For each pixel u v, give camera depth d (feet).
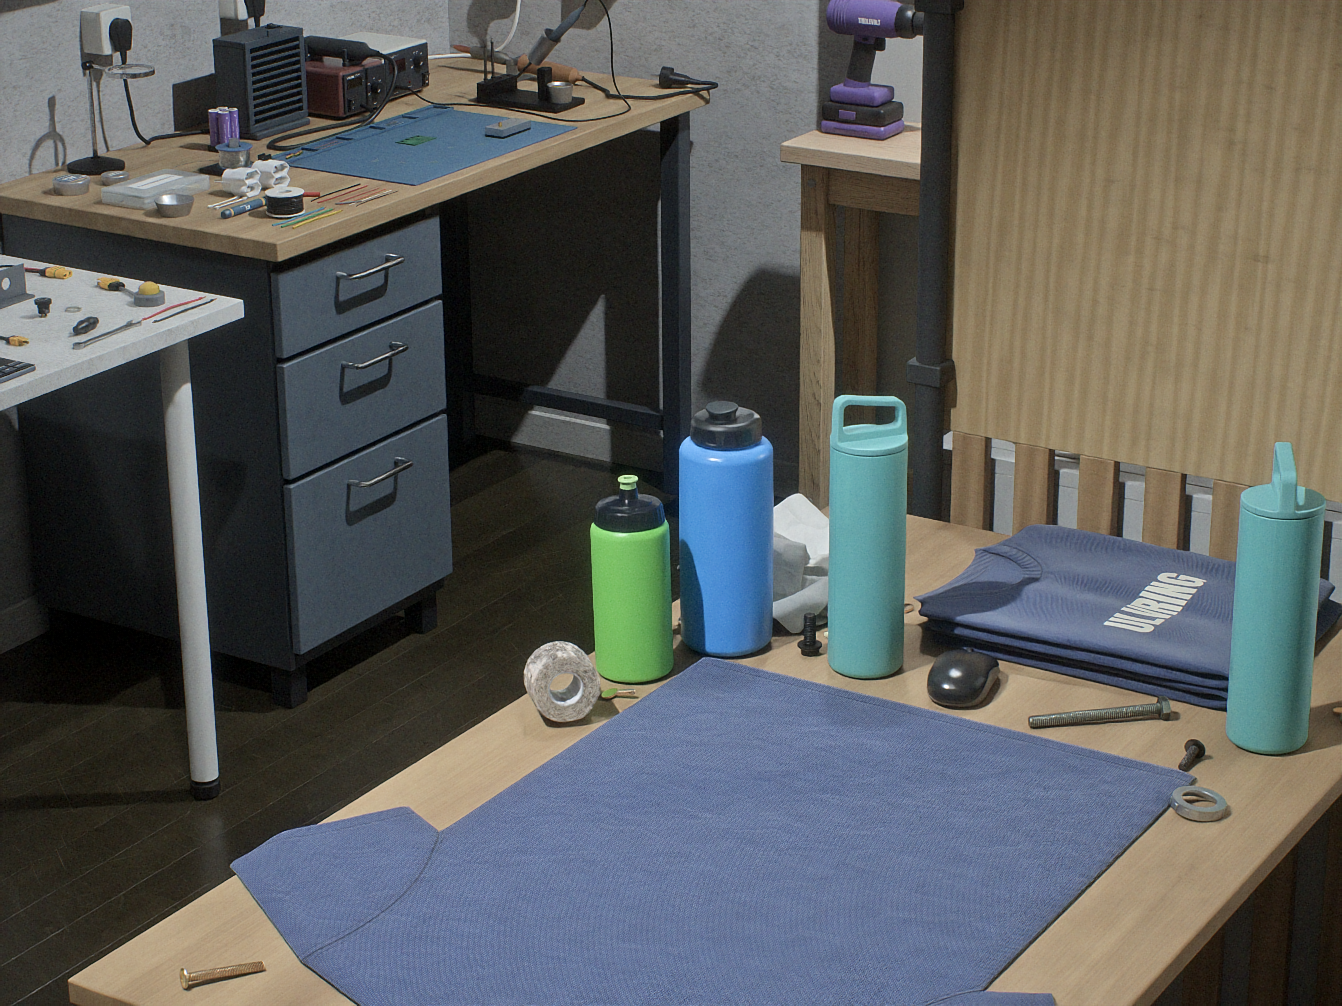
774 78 16.515
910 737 8.304
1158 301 9.598
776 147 16.649
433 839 7.729
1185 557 9.311
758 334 17.114
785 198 16.722
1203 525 9.845
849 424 16.279
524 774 8.131
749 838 7.718
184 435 12.931
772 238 16.854
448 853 7.651
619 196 17.349
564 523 16.967
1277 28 9.089
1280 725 8.159
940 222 9.854
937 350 10.017
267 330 13.781
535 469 17.854
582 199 17.503
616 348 17.710
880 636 8.665
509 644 15.281
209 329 12.678
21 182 14.615
